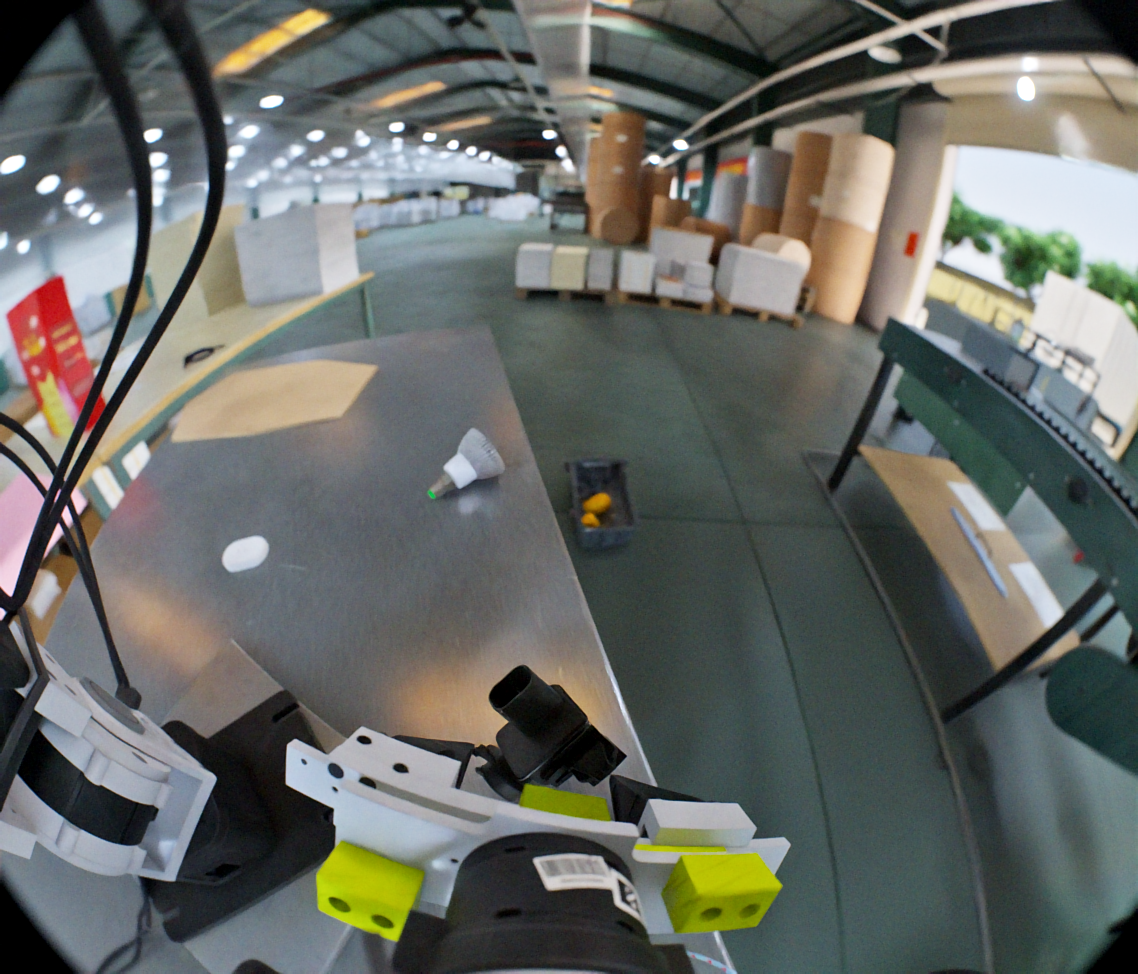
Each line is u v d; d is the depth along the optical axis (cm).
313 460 48.7
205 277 128.0
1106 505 42.9
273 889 12.1
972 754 77.0
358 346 81.8
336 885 6.5
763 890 7.4
